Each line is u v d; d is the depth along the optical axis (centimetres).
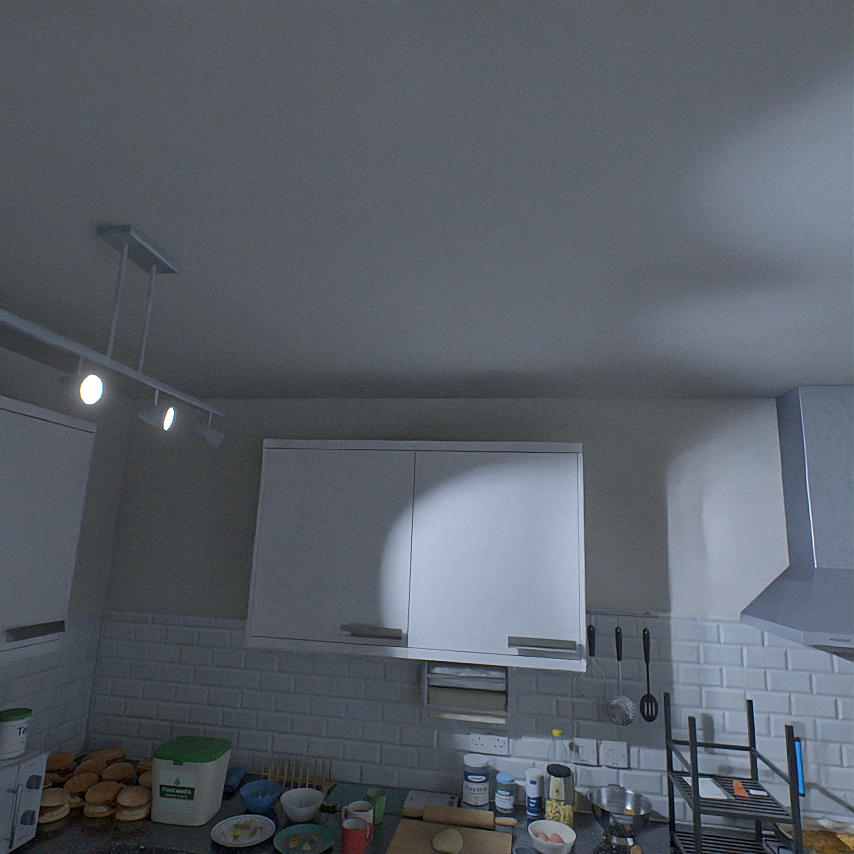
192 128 87.7
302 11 67.3
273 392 249.9
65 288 149.0
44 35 72.1
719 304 142.3
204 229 117.0
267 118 84.9
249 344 187.4
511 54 72.0
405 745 221.7
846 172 91.5
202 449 261.9
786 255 117.7
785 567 213.3
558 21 67.2
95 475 247.8
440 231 114.0
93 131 89.3
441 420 246.3
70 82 79.6
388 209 107.1
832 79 73.8
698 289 134.6
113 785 195.6
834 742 199.3
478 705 213.2
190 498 257.9
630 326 158.8
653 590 219.0
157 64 75.9
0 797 160.9
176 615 247.8
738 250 116.5
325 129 86.7
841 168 90.6
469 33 69.3
